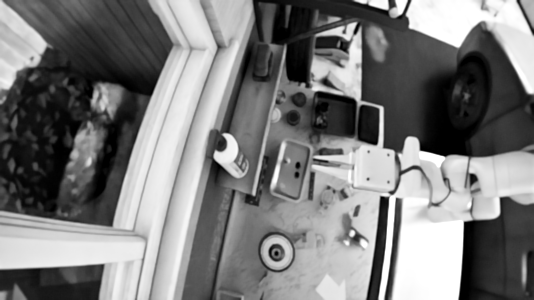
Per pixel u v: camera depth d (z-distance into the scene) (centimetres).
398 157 36.3
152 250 37.3
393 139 172.3
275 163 83.6
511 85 91.1
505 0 184.7
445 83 184.0
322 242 73.4
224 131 62.3
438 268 63.8
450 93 168.8
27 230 14.1
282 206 81.0
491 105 109.5
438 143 165.8
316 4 60.4
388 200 157.2
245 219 80.7
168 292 36.5
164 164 42.2
